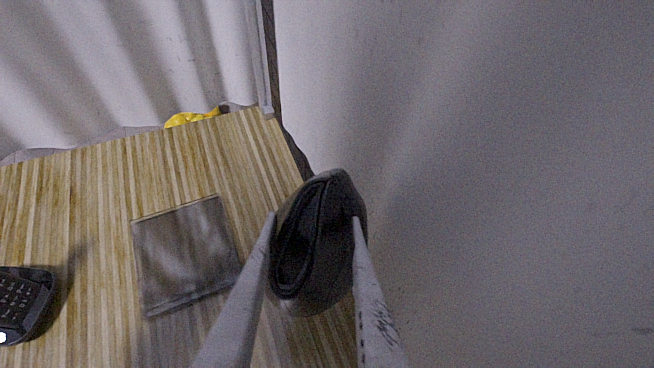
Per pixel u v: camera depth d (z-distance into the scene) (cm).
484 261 18.8
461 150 16.2
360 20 21.3
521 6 11.0
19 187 49.3
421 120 18.8
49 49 42.8
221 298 41.9
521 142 13.8
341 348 39.4
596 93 10.8
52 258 43.6
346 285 23.1
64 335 38.6
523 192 14.9
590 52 10.4
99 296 41.2
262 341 39.4
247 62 54.5
